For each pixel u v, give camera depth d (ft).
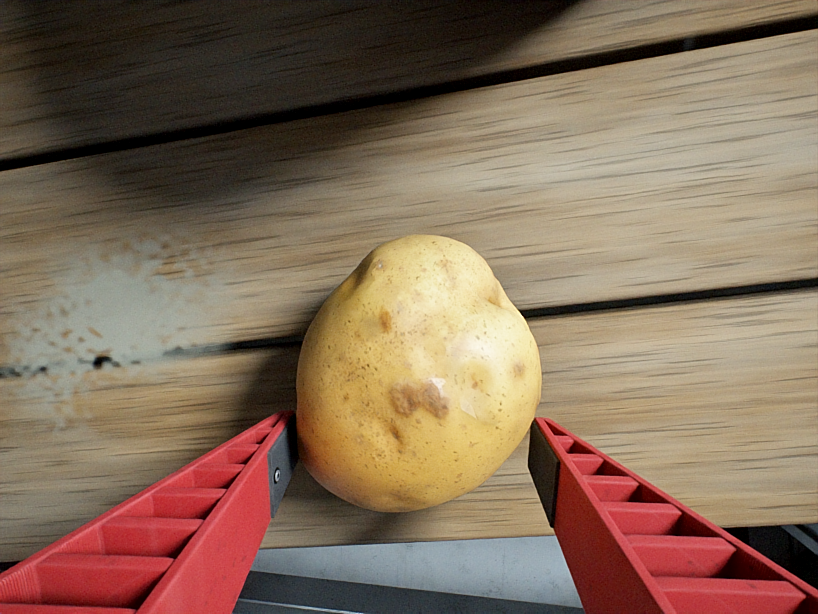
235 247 0.595
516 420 0.368
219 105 0.584
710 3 0.507
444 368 0.346
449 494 0.386
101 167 0.610
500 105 0.542
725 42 0.540
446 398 0.344
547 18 0.529
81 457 0.645
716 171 0.519
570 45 0.528
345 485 0.388
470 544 2.240
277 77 0.572
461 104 0.547
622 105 0.526
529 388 0.374
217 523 0.283
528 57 0.534
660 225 0.530
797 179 0.509
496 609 1.178
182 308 0.610
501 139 0.545
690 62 0.514
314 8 0.560
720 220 0.522
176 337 0.612
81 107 0.607
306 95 0.569
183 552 0.253
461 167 0.553
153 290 0.613
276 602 1.181
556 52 0.530
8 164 0.651
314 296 0.587
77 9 0.598
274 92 0.574
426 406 0.342
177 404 0.621
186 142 0.593
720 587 0.235
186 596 0.245
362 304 0.371
